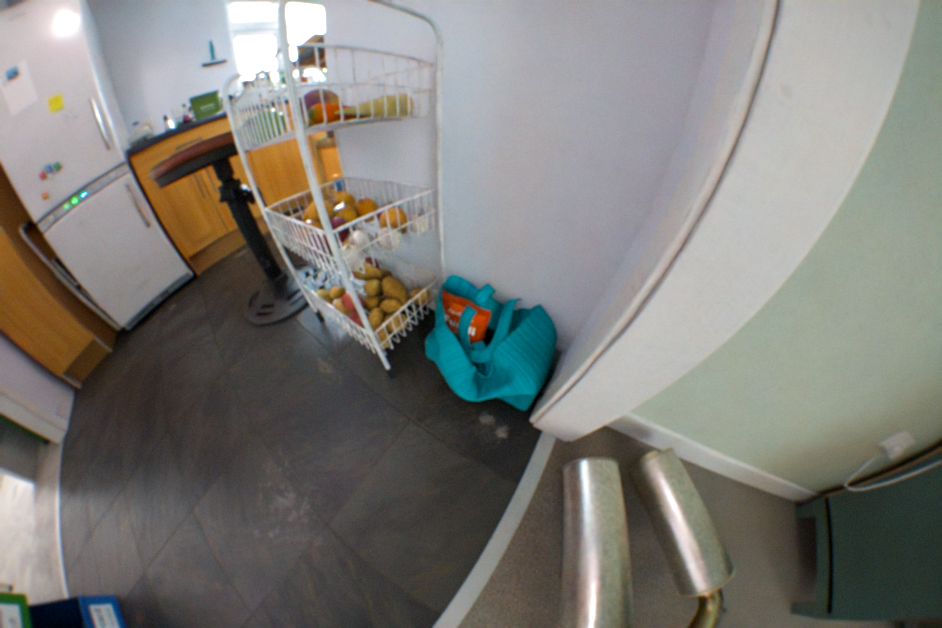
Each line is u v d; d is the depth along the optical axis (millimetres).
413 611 215
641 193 269
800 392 156
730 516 269
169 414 349
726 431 303
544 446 476
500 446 478
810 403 142
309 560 248
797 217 62
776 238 81
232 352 568
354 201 559
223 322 654
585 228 358
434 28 196
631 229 313
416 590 248
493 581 270
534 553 310
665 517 257
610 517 257
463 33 214
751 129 58
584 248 383
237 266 944
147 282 542
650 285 180
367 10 206
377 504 365
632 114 204
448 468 437
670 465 320
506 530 345
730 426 291
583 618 136
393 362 621
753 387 224
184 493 228
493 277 554
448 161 406
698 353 179
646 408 411
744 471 301
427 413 526
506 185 383
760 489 284
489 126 321
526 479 423
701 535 186
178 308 674
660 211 221
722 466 344
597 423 363
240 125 225
